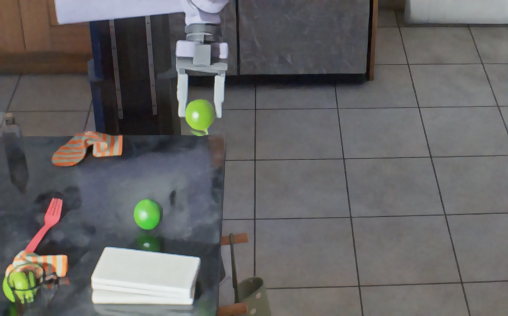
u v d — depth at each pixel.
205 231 1.845
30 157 2.015
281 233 3.223
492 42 4.397
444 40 4.393
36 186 1.934
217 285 1.723
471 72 4.164
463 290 3.030
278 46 3.839
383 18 4.547
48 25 3.822
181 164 2.022
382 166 3.566
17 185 1.934
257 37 3.810
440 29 4.480
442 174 3.539
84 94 3.884
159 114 2.520
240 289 2.105
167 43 2.443
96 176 1.973
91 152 2.041
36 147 2.046
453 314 2.936
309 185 3.451
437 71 4.159
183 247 1.803
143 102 2.490
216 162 2.033
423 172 3.545
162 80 2.474
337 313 2.921
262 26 3.787
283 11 3.762
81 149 2.042
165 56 2.451
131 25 2.374
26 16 3.793
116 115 2.484
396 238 3.227
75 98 3.856
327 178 3.490
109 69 2.420
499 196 3.442
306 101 3.915
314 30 3.816
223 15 3.748
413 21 4.489
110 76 2.430
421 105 3.927
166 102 2.510
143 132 2.535
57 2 2.086
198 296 1.696
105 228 1.837
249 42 3.818
